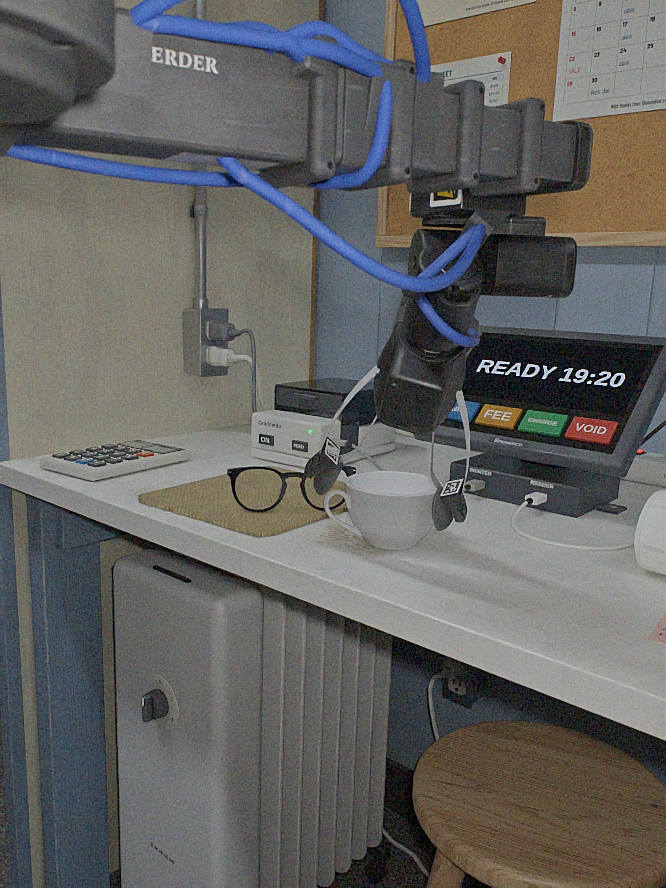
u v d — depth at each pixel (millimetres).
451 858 794
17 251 1020
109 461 986
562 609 619
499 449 903
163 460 1040
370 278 1393
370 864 1329
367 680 1204
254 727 1012
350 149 362
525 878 747
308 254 1431
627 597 648
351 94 357
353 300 1425
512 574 692
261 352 1380
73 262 1082
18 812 1149
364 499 719
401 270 1347
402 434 1319
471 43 1190
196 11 1149
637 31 1031
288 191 1369
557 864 764
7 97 215
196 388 1282
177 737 1023
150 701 1018
